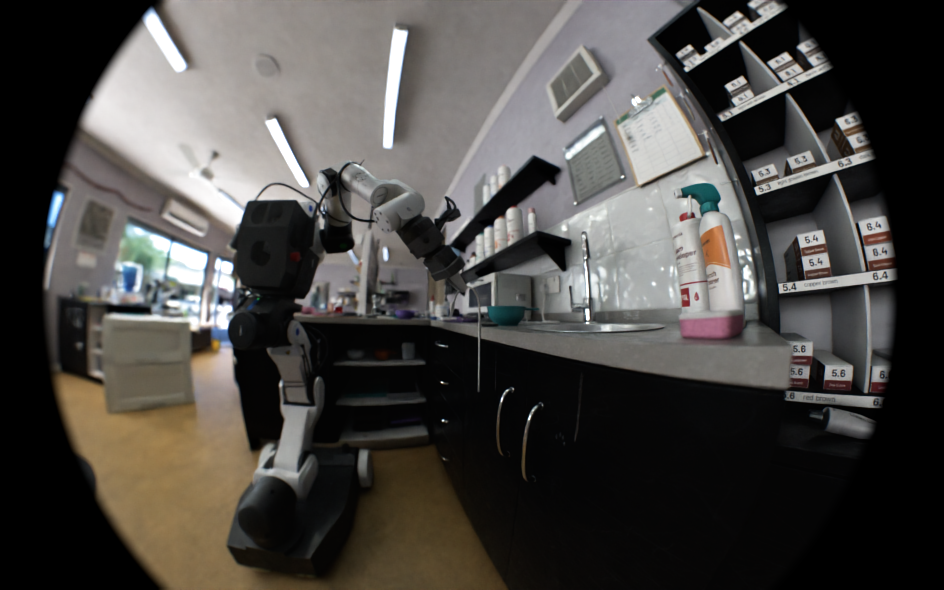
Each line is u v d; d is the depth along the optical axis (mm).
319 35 597
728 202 265
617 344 202
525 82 1039
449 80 1127
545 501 257
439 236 463
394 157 1981
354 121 1409
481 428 518
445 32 753
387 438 1082
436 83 1147
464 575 352
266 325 449
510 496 350
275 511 278
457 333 765
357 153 1834
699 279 253
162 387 611
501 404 381
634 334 244
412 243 447
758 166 177
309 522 362
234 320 377
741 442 67
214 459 499
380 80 1059
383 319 1137
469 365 626
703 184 212
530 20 647
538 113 950
